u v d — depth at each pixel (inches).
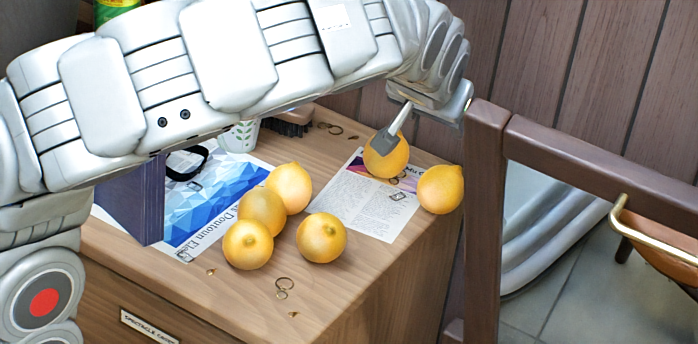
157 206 56.95
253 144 65.30
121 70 35.32
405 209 62.77
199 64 35.35
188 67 35.40
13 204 39.45
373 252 59.61
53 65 36.10
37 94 36.28
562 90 61.08
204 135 36.01
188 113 35.21
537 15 59.80
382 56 38.36
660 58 57.26
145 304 58.38
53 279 42.53
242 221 56.52
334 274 57.92
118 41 35.40
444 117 54.91
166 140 35.30
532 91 62.01
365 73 38.13
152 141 35.45
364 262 58.90
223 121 35.78
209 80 35.36
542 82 61.43
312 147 66.45
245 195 58.69
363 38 37.85
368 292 57.97
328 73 36.92
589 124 61.08
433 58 45.07
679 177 59.66
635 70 58.29
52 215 41.11
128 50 35.31
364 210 62.30
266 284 56.77
